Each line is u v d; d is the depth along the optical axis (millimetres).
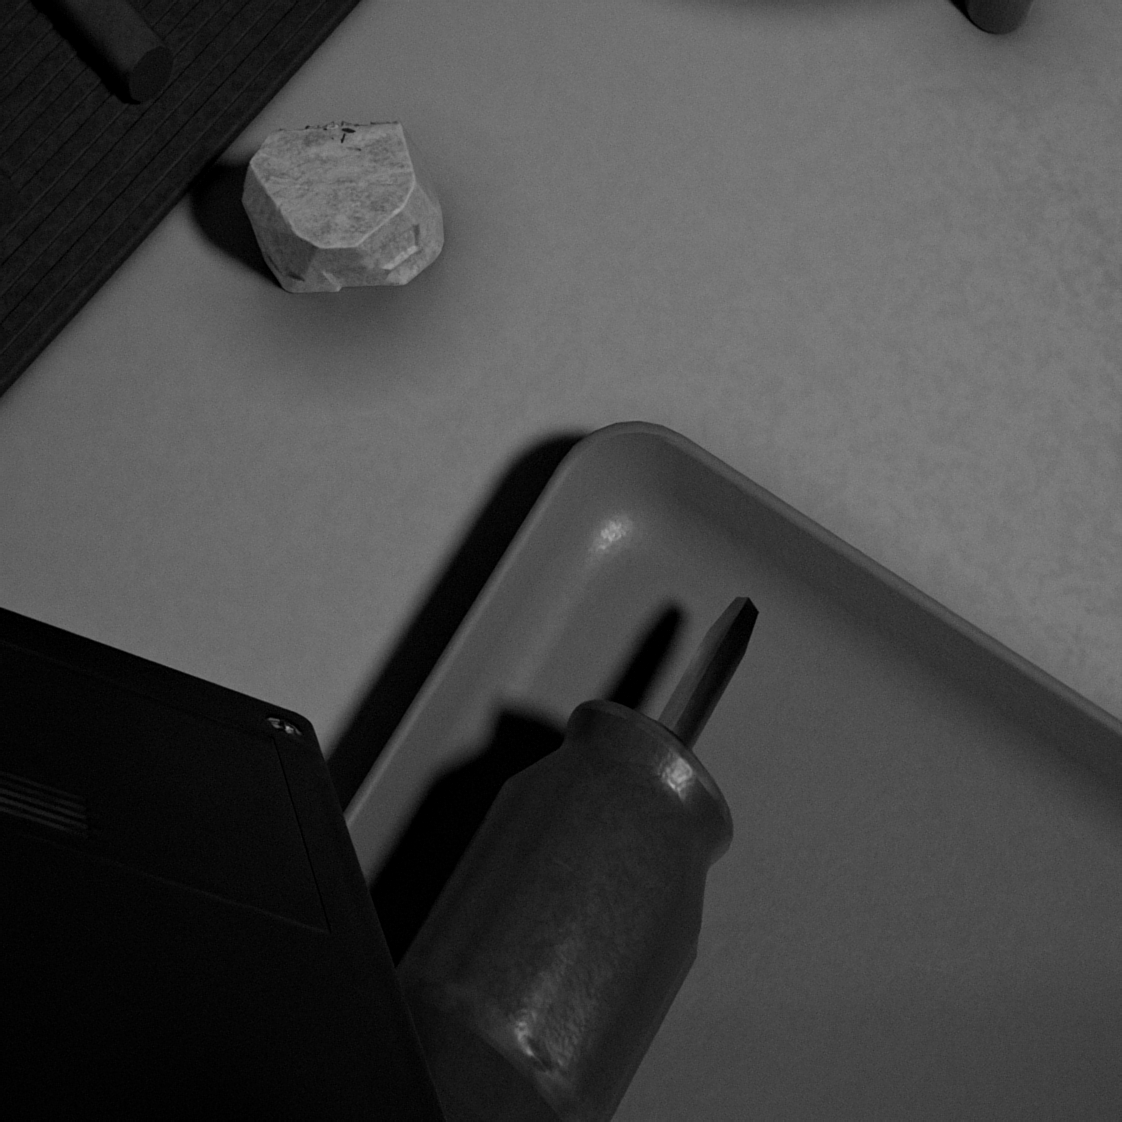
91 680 176
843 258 408
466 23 435
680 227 412
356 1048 138
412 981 313
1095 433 391
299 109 426
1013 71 426
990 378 396
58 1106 117
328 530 385
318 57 432
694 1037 341
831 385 396
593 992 309
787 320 403
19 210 412
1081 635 373
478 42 433
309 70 431
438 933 315
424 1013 310
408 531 385
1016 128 420
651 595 375
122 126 422
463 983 307
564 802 319
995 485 387
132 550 385
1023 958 346
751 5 435
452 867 354
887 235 410
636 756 325
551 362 400
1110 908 349
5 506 389
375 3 438
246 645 376
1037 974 345
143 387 399
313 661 374
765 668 369
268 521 387
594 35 433
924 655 361
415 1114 134
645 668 369
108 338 404
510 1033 303
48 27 431
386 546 384
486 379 398
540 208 415
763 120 423
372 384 399
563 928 309
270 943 146
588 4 436
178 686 184
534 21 435
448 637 376
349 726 369
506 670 367
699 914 323
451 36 434
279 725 187
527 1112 306
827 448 391
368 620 378
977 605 376
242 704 187
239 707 186
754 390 396
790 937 348
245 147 423
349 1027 140
